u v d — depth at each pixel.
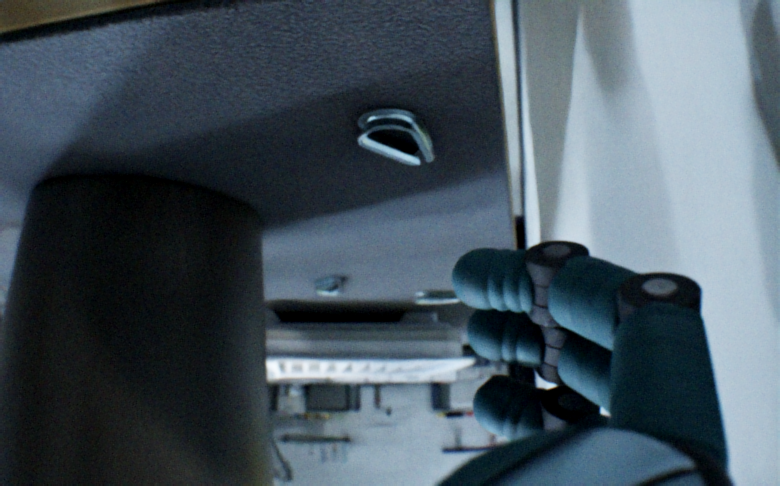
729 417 0.145
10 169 0.369
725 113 0.139
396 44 0.255
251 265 0.415
